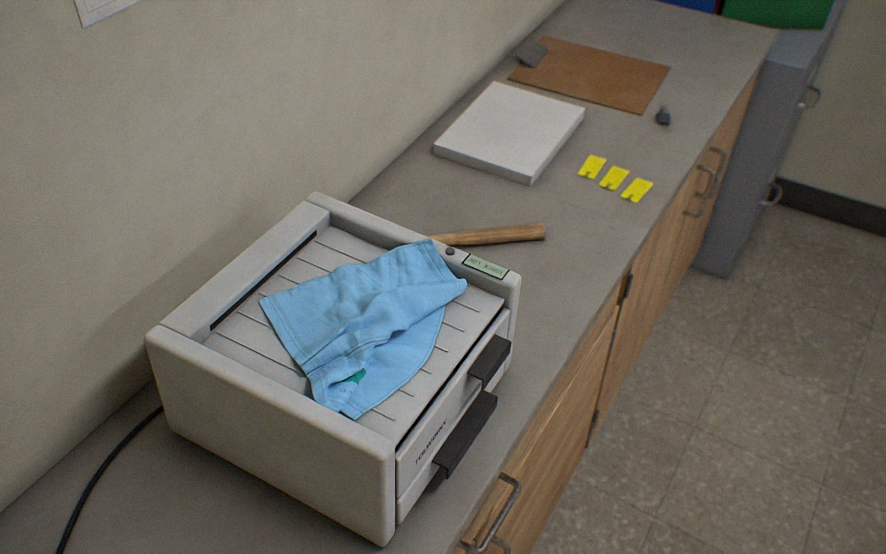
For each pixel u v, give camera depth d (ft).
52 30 3.055
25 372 3.532
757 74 7.286
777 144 7.714
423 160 5.659
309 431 3.327
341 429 3.256
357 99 4.969
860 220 9.297
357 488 3.399
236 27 3.848
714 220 8.380
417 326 3.784
